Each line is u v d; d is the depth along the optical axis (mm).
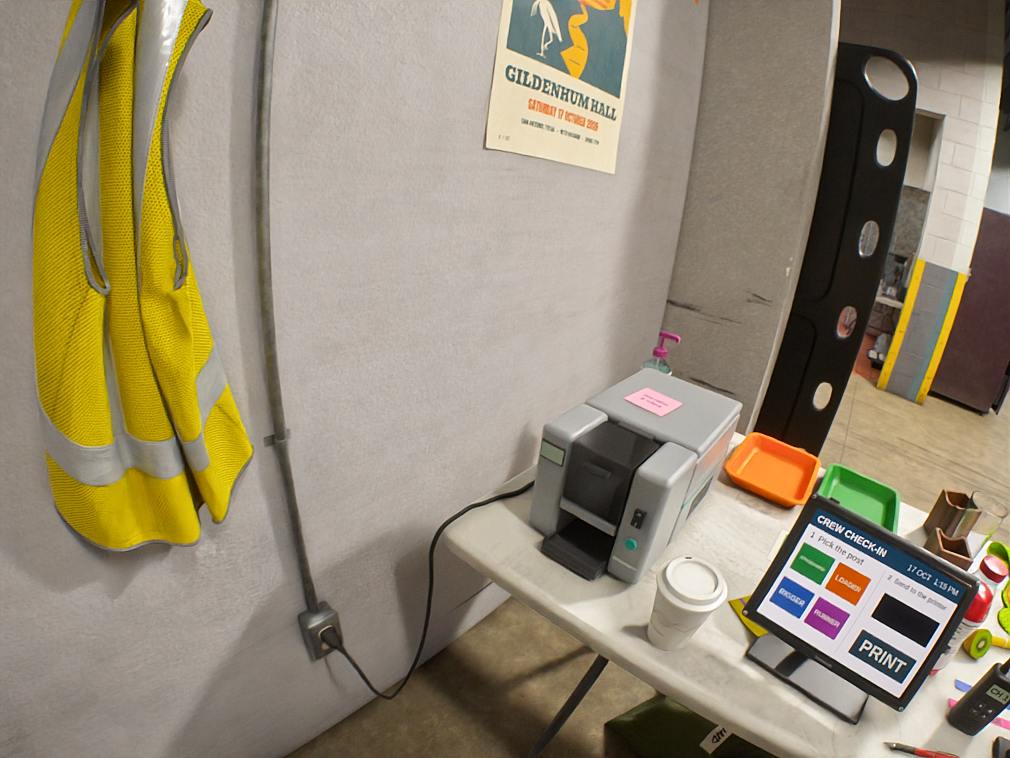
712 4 1219
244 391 617
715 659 558
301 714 915
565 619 631
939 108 2620
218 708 722
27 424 394
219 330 561
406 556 1019
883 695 415
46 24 274
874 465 2418
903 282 3591
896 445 2660
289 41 483
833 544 525
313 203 601
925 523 803
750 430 1652
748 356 1499
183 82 414
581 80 910
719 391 1598
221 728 738
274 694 831
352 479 826
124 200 364
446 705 1132
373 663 1063
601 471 650
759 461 1027
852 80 1171
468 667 1255
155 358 423
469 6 649
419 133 684
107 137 339
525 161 880
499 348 1019
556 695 1187
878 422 2966
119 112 329
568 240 1075
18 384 377
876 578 476
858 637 462
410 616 1114
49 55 292
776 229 1331
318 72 530
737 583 690
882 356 4460
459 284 866
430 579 799
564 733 1076
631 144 1141
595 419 736
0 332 349
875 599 467
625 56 992
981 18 2085
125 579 535
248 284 572
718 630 604
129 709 566
